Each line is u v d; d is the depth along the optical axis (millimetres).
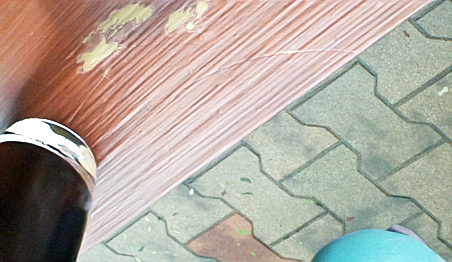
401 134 1646
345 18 401
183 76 444
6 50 462
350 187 1756
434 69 1541
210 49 430
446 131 1616
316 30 409
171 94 453
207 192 1858
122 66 450
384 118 1632
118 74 453
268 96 439
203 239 1949
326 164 1735
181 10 420
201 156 474
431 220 1758
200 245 1964
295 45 417
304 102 1653
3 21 450
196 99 451
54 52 455
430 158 1662
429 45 1514
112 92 462
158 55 440
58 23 442
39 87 472
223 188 1840
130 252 2036
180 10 420
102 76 457
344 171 1735
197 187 1856
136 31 434
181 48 434
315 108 1656
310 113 1666
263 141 1736
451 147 1634
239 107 448
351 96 1619
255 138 1736
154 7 423
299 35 413
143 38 436
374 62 1563
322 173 1752
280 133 1713
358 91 1609
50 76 465
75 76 461
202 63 436
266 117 448
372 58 1559
